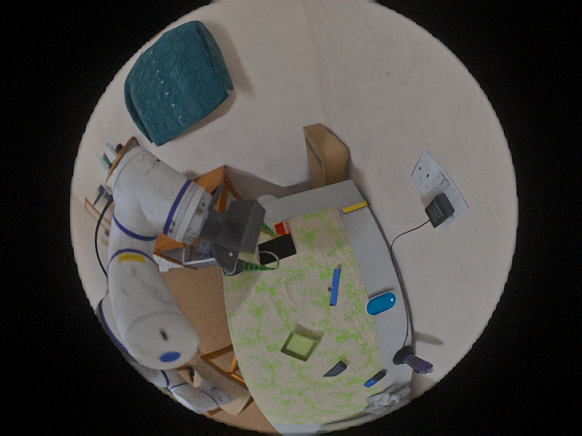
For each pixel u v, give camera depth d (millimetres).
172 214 138
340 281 370
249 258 461
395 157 286
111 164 289
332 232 457
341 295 346
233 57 312
